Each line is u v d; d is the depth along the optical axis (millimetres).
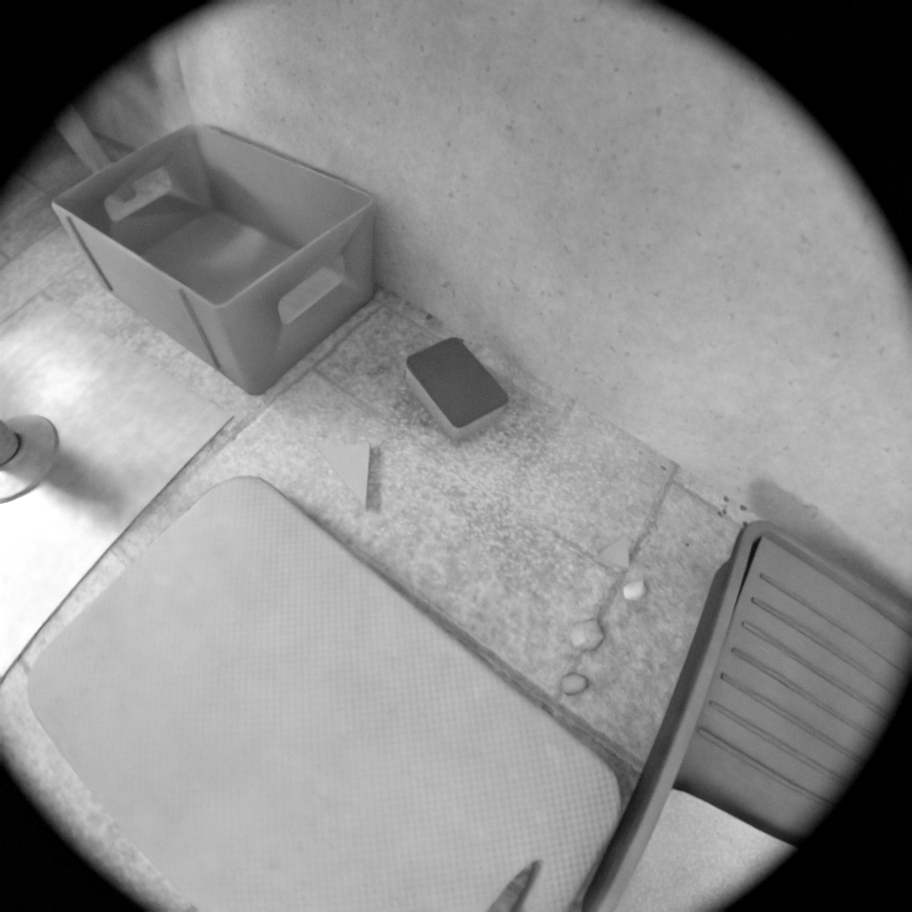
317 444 427
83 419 417
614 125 272
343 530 390
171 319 424
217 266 528
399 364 481
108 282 468
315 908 242
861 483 331
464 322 496
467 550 390
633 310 364
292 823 265
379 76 340
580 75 260
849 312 258
